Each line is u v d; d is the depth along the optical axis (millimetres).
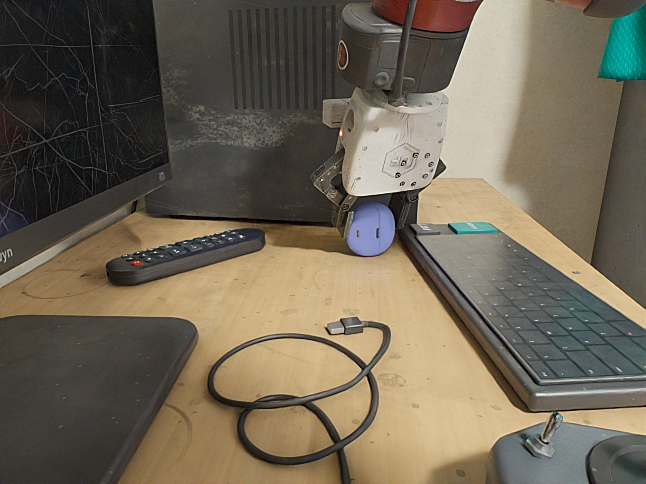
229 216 691
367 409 296
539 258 489
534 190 1017
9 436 256
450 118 985
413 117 435
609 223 978
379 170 465
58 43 302
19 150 267
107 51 364
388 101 407
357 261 540
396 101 403
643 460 198
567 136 977
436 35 369
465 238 554
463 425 281
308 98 615
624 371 298
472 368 337
